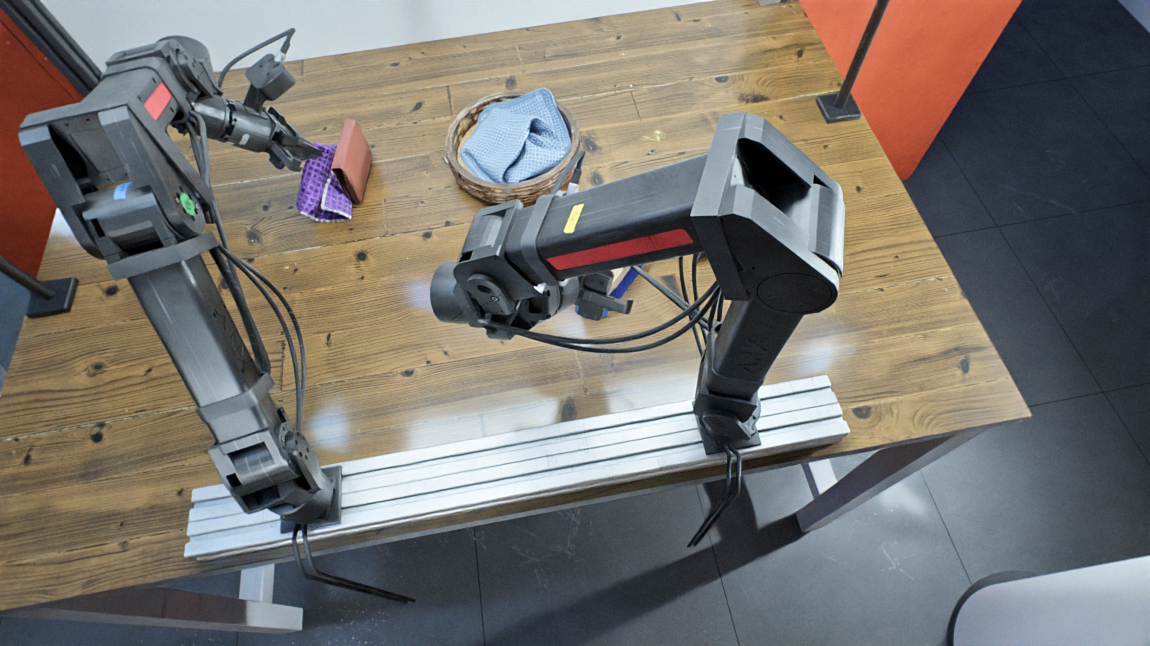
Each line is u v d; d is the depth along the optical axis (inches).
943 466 64.10
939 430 30.91
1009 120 87.32
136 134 19.85
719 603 58.54
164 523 29.90
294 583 60.60
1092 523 60.93
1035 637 45.05
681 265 25.52
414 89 44.20
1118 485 62.61
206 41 43.68
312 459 26.05
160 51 25.45
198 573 28.81
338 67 45.61
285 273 36.80
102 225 20.39
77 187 19.94
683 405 30.30
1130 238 77.04
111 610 35.64
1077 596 42.68
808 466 55.98
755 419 27.20
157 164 20.53
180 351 22.32
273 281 36.55
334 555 61.75
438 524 29.47
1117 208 79.33
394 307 35.41
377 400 32.66
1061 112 87.75
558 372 33.11
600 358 33.44
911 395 31.85
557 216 18.34
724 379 22.90
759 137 15.15
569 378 32.92
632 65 44.69
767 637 57.03
